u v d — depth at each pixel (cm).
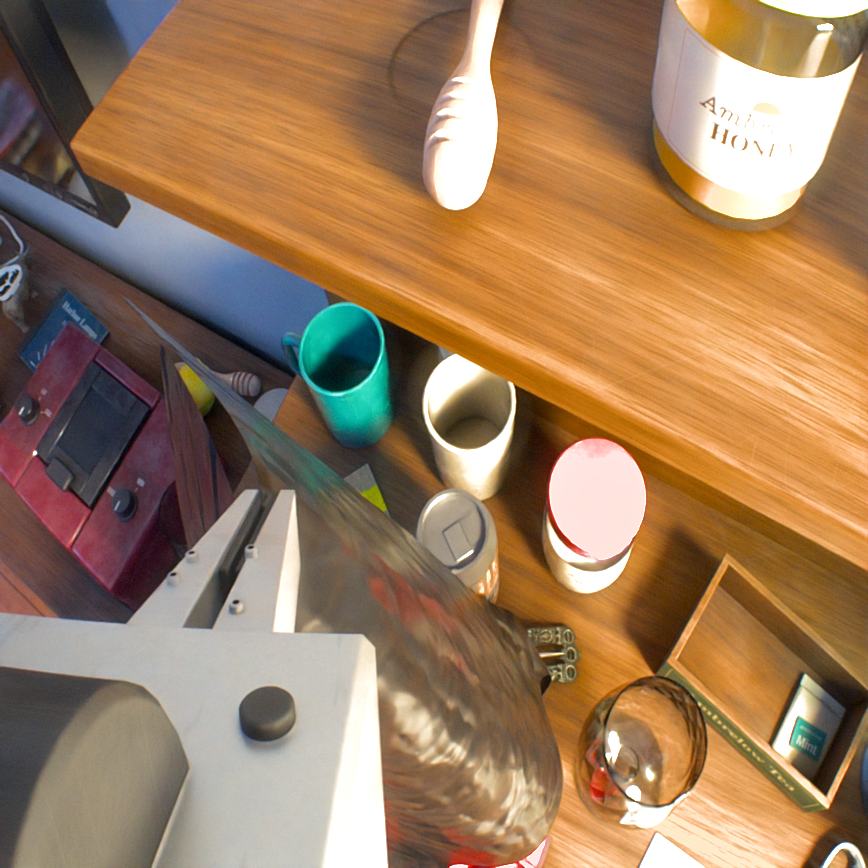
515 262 26.1
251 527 14.9
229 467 97.7
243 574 12.8
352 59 31.1
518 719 37.3
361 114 29.6
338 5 32.7
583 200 26.9
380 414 66.9
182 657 8.0
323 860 5.6
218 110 30.7
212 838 5.7
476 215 27.0
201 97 31.2
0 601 159.9
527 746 38.0
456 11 31.5
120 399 90.6
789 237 25.5
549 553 60.0
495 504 66.6
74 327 96.4
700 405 23.3
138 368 105.3
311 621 17.7
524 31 30.8
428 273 26.2
